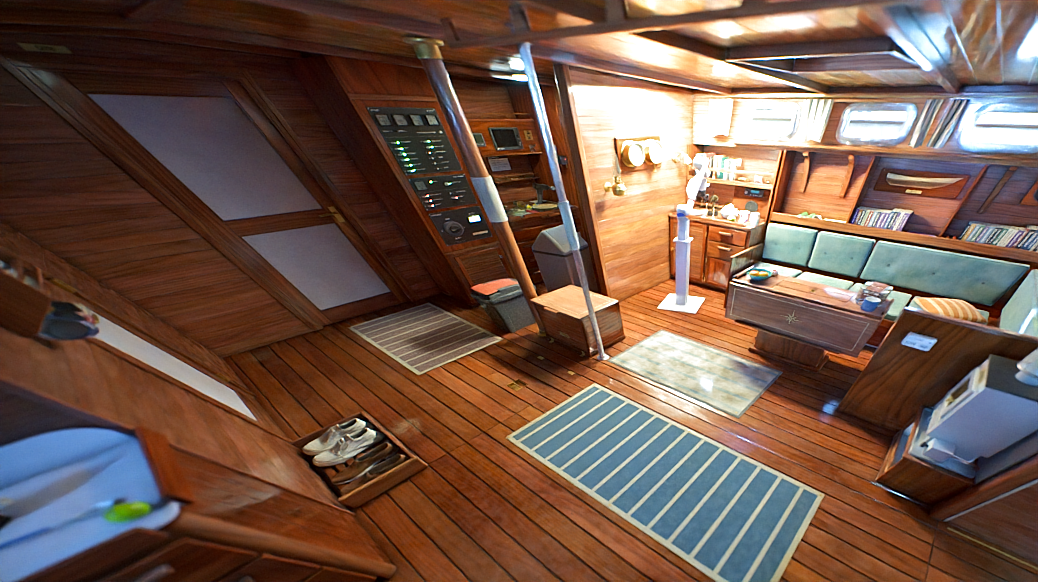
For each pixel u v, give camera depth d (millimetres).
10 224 1753
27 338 985
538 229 3352
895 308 2619
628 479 1789
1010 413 1257
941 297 2807
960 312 2410
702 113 2866
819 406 2269
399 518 1601
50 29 1440
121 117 1845
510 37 1094
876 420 2117
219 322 2474
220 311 2450
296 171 2401
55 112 1697
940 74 1488
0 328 935
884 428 2119
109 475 863
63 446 869
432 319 3097
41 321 984
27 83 1614
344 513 1550
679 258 2999
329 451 1789
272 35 1593
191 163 2077
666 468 1849
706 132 2951
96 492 825
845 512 1666
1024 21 938
